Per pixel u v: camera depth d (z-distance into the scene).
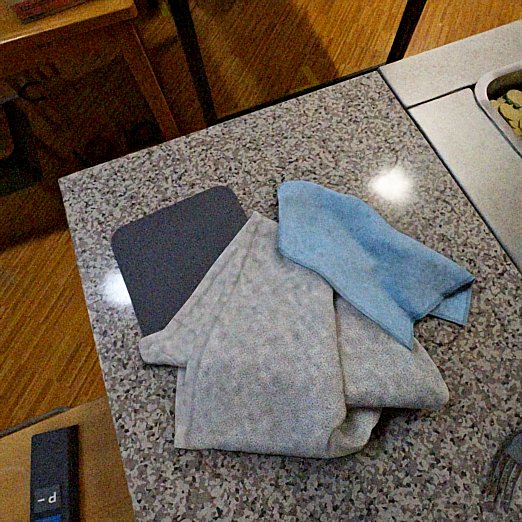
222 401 0.287
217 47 1.708
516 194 0.385
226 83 1.625
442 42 1.697
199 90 1.072
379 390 0.268
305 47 1.699
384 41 1.705
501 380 0.318
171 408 0.313
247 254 0.352
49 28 0.719
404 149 0.408
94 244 0.372
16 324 1.239
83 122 1.556
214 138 0.418
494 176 0.394
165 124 1.112
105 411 0.423
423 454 0.298
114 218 0.382
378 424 0.306
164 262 0.361
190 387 0.301
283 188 0.378
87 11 0.735
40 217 1.390
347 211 0.364
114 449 0.408
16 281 1.296
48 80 1.648
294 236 0.346
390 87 0.446
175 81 1.634
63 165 1.476
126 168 0.405
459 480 0.291
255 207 0.384
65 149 1.505
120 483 0.396
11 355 1.202
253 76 1.637
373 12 1.779
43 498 0.372
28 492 0.394
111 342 0.335
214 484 0.291
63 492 0.376
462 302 0.341
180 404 0.310
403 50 1.282
